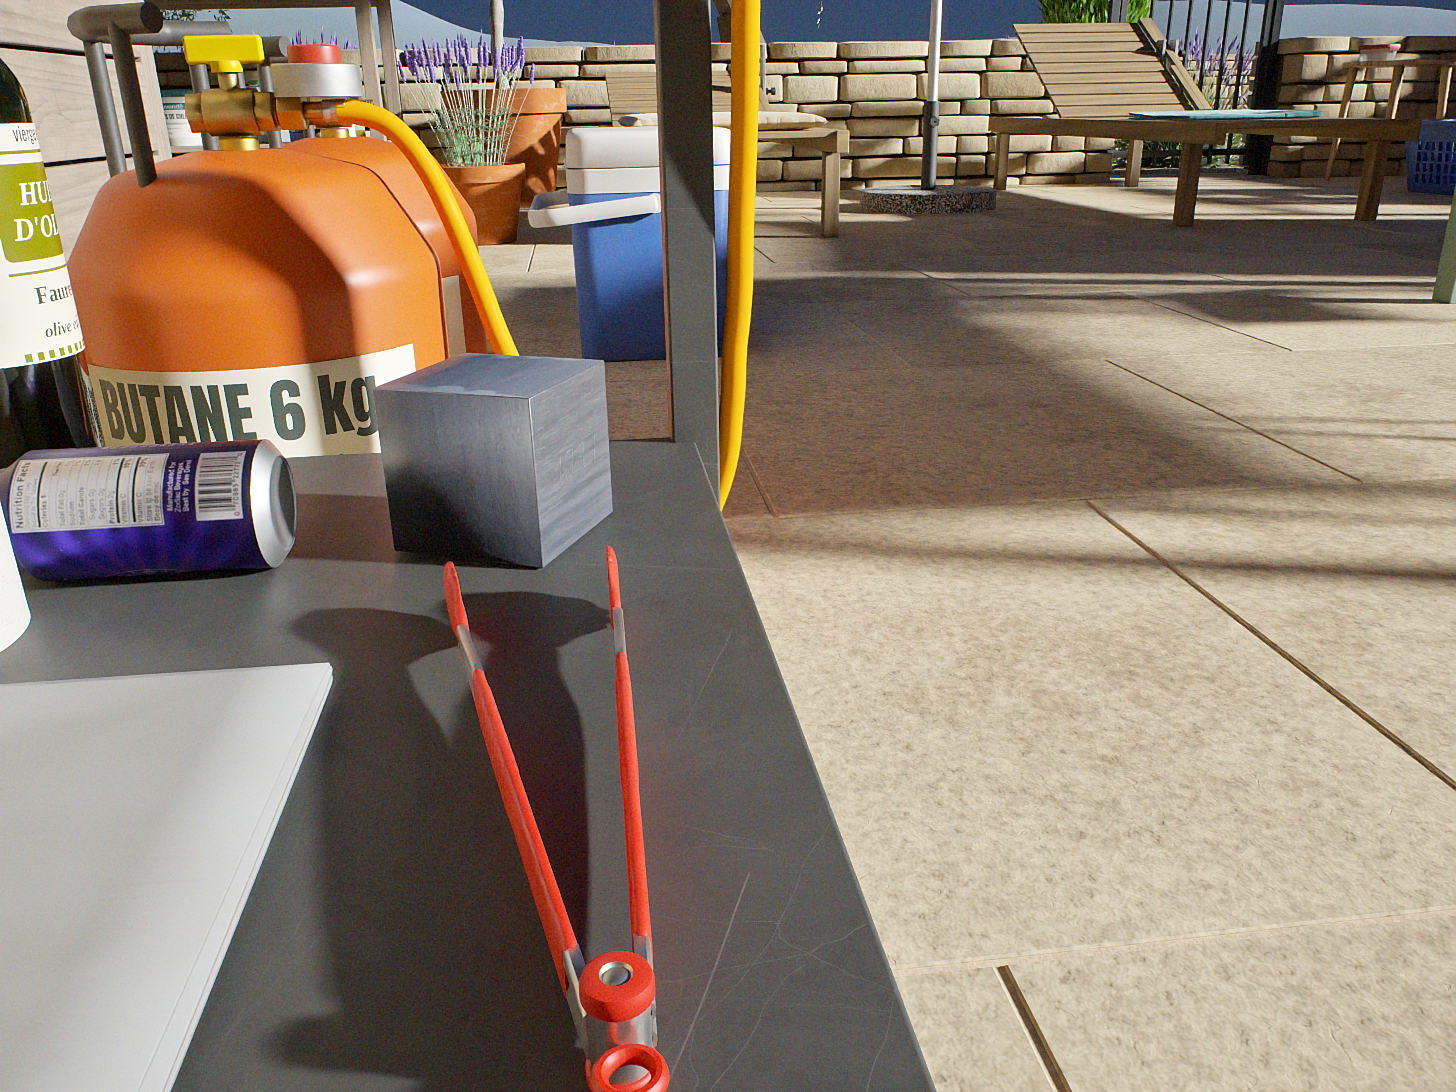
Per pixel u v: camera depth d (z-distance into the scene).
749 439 1.339
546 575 0.511
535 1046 0.254
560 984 0.272
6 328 0.535
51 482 0.484
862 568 0.963
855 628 0.854
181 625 0.468
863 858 0.594
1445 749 0.681
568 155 1.649
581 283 1.714
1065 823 0.619
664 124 0.638
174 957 0.267
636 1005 0.229
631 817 0.294
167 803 0.327
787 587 0.928
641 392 1.568
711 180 0.652
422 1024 0.261
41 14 1.316
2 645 0.448
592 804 0.343
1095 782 0.656
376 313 0.760
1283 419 1.378
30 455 0.495
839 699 0.753
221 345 0.715
